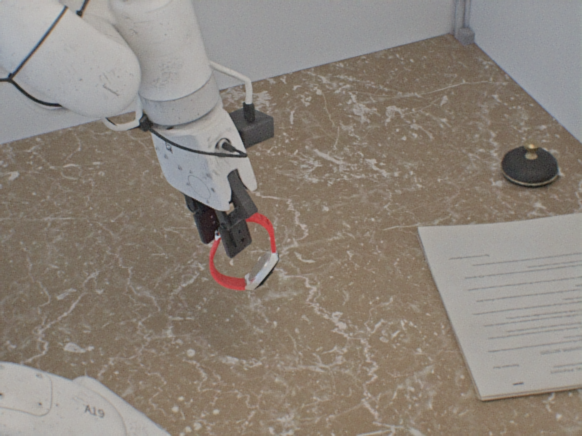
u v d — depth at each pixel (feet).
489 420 5.212
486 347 5.470
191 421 5.204
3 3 4.190
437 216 6.123
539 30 6.622
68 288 5.761
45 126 6.568
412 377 5.379
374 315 5.642
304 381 5.361
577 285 5.747
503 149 6.499
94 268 5.856
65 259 5.899
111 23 4.570
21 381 3.607
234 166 4.851
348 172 6.362
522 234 5.992
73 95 4.333
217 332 5.565
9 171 6.361
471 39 7.171
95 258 5.905
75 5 4.565
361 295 5.732
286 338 5.540
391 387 5.338
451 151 6.486
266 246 5.966
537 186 6.259
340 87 6.885
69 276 5.818
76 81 4.307
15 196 6.223
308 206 6.174
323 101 6.793
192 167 4.858
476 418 5.219
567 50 6.452
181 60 4.609
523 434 5.160
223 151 4.843
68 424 3.588
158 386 5.340
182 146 4.700
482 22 7.078
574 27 6.356
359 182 6.306
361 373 5.394
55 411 3.591
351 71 6.994
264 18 6.749
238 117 5.049
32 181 6.306
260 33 6.786
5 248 5.953
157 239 6.000
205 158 4.784
